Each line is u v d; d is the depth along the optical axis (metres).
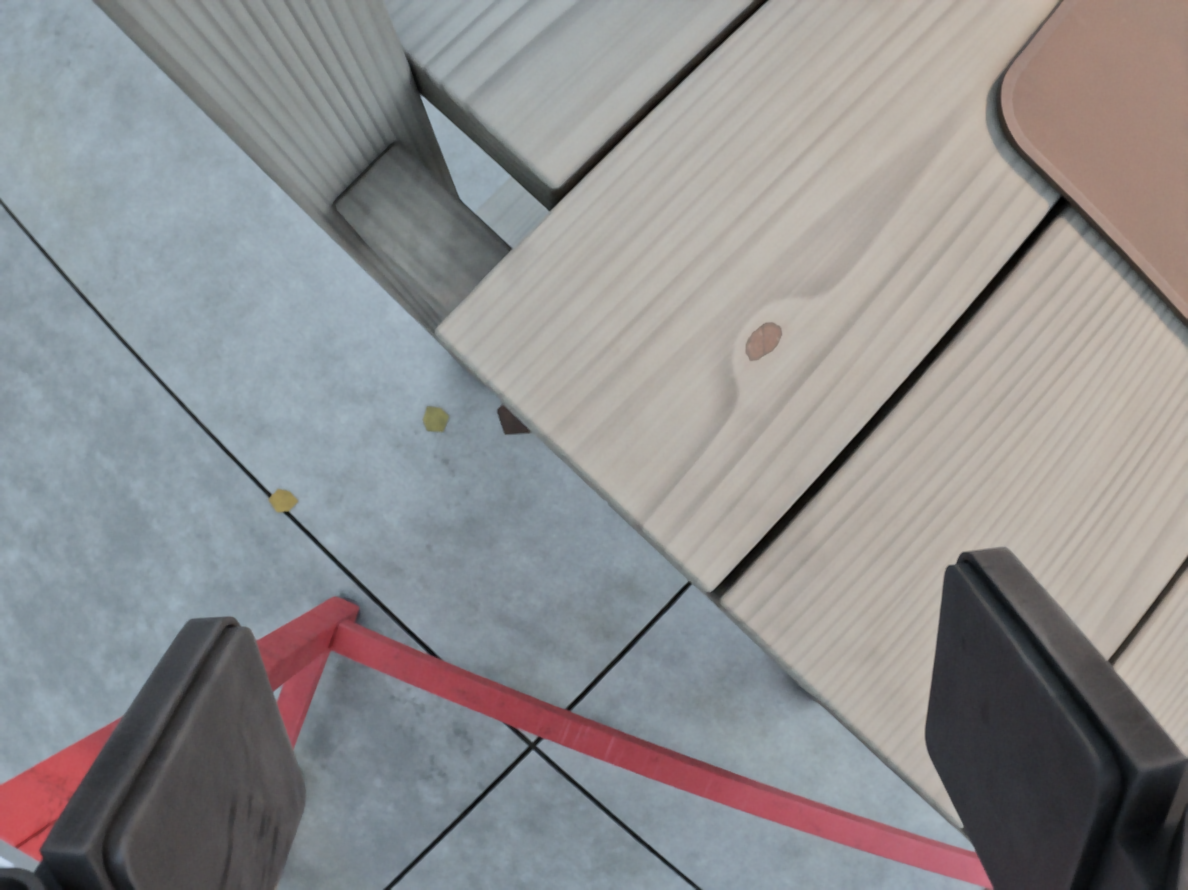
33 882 0.061
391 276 0.493
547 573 1.169
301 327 1.168
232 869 0.083
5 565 1.144
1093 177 0.320
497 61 0.319
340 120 0.305
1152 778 0.060
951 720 0.097
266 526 1.159
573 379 0.316
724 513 0.316
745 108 0.321
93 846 0.063
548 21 0.320
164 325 1.162
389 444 1.168
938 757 0.101
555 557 1.170
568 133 0.319
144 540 1.152
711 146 0.320
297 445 1.164
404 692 1.158
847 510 0.318
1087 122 0.321
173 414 1.159
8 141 1.162
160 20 0.190
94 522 1.151
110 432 1.155
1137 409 0.323
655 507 0.316
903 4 0.325
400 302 0.552
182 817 0.075
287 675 0.852
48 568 1.146
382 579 1.162
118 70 1.171
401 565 1.163
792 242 0.320
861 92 0.323
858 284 0.320
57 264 1.171
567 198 0.318
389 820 1.152
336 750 1.153
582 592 1.170
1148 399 0.323
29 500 1.148
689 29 0.321
